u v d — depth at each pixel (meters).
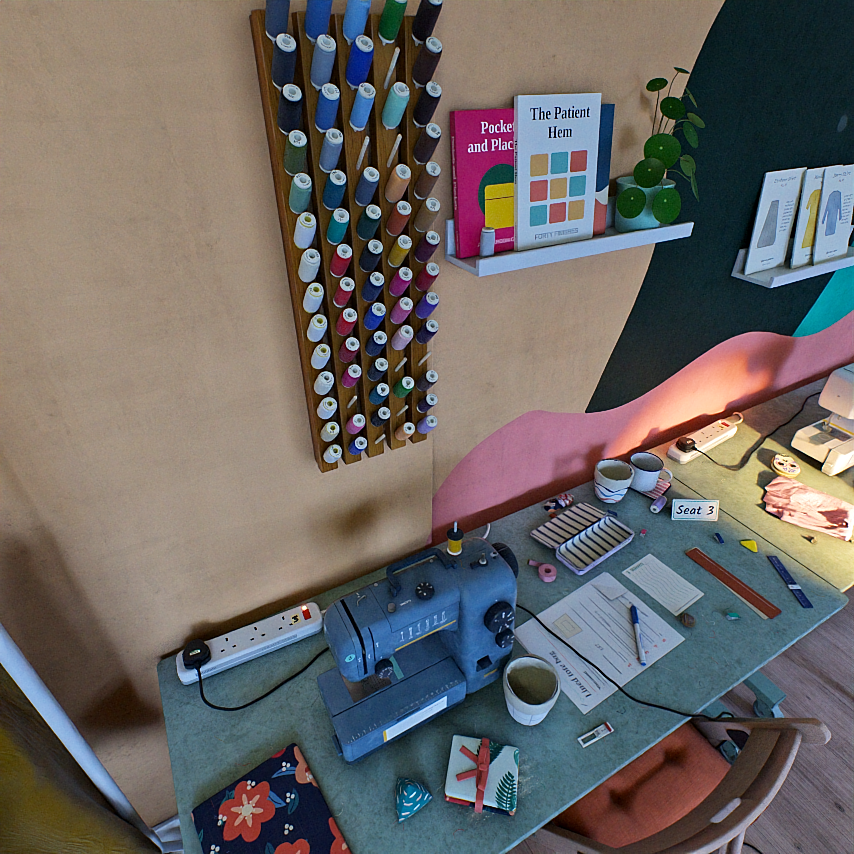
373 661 0.855
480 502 1.461
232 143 0.719
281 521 1.086
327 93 0.659
